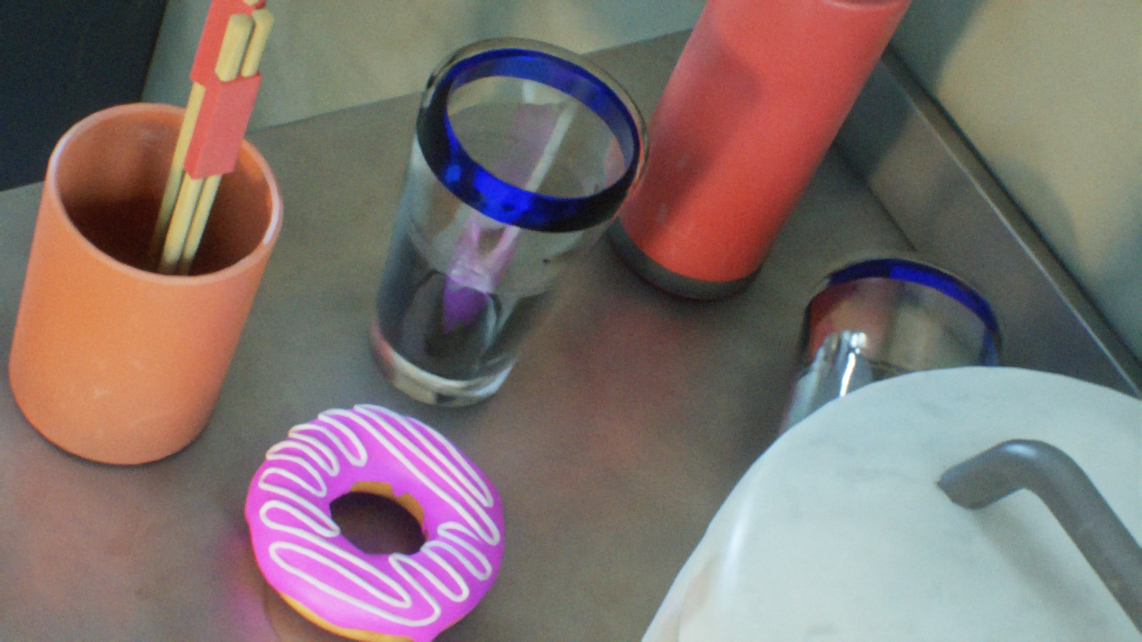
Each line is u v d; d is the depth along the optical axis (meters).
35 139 1.908
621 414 1.118
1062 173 1.168
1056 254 1.184
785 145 1.095
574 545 1.065
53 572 0.978
